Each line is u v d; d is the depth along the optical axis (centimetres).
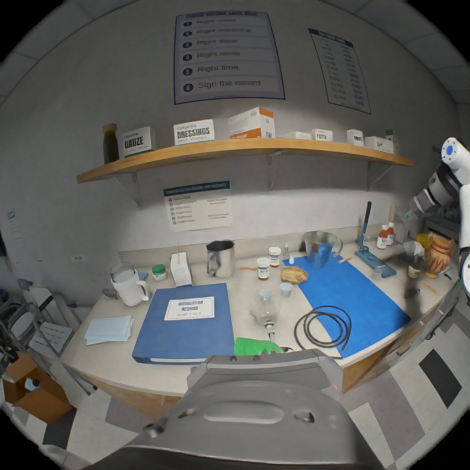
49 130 46.7
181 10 30.9
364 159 62.8
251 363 10.0
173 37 40.5
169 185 69.6
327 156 68.2
